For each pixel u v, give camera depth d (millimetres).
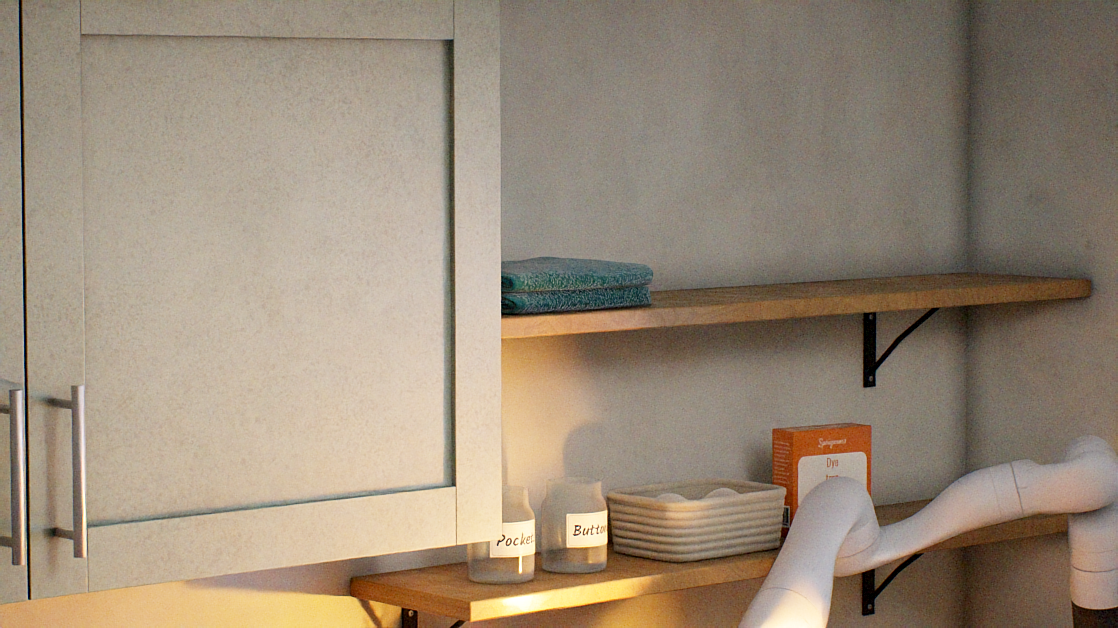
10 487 2816
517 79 3608
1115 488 3524
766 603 3418
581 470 3710
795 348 3951
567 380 3687
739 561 3584
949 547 3831
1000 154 4114
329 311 3064
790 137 3925
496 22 3181
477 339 3187
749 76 3868
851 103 3998
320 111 3043
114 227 2887
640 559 3602
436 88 3142
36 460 2833
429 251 3147
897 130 4061
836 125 3981
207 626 3348
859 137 4012
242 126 2980
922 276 4068
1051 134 4042
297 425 3044
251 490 3010
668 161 3781
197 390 2961
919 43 4082
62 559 2858
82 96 2855
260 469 3016
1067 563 4056
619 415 3748
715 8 3822
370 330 3100
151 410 2926
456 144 3153
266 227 3006
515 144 3611
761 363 3911
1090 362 4009
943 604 4175
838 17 3973
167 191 2925
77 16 2837
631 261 3748
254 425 3009
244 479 3004
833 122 3977
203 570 2967
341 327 3075
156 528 2928
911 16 4068
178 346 2943
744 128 3867
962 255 4163
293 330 3035
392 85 3103
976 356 4165
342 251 3071
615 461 3747
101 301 2881
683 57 3789
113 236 2886
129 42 2887
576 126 3675
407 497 3135
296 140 3025
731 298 3630
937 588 4165
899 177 4069
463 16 3151
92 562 2881
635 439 3768
